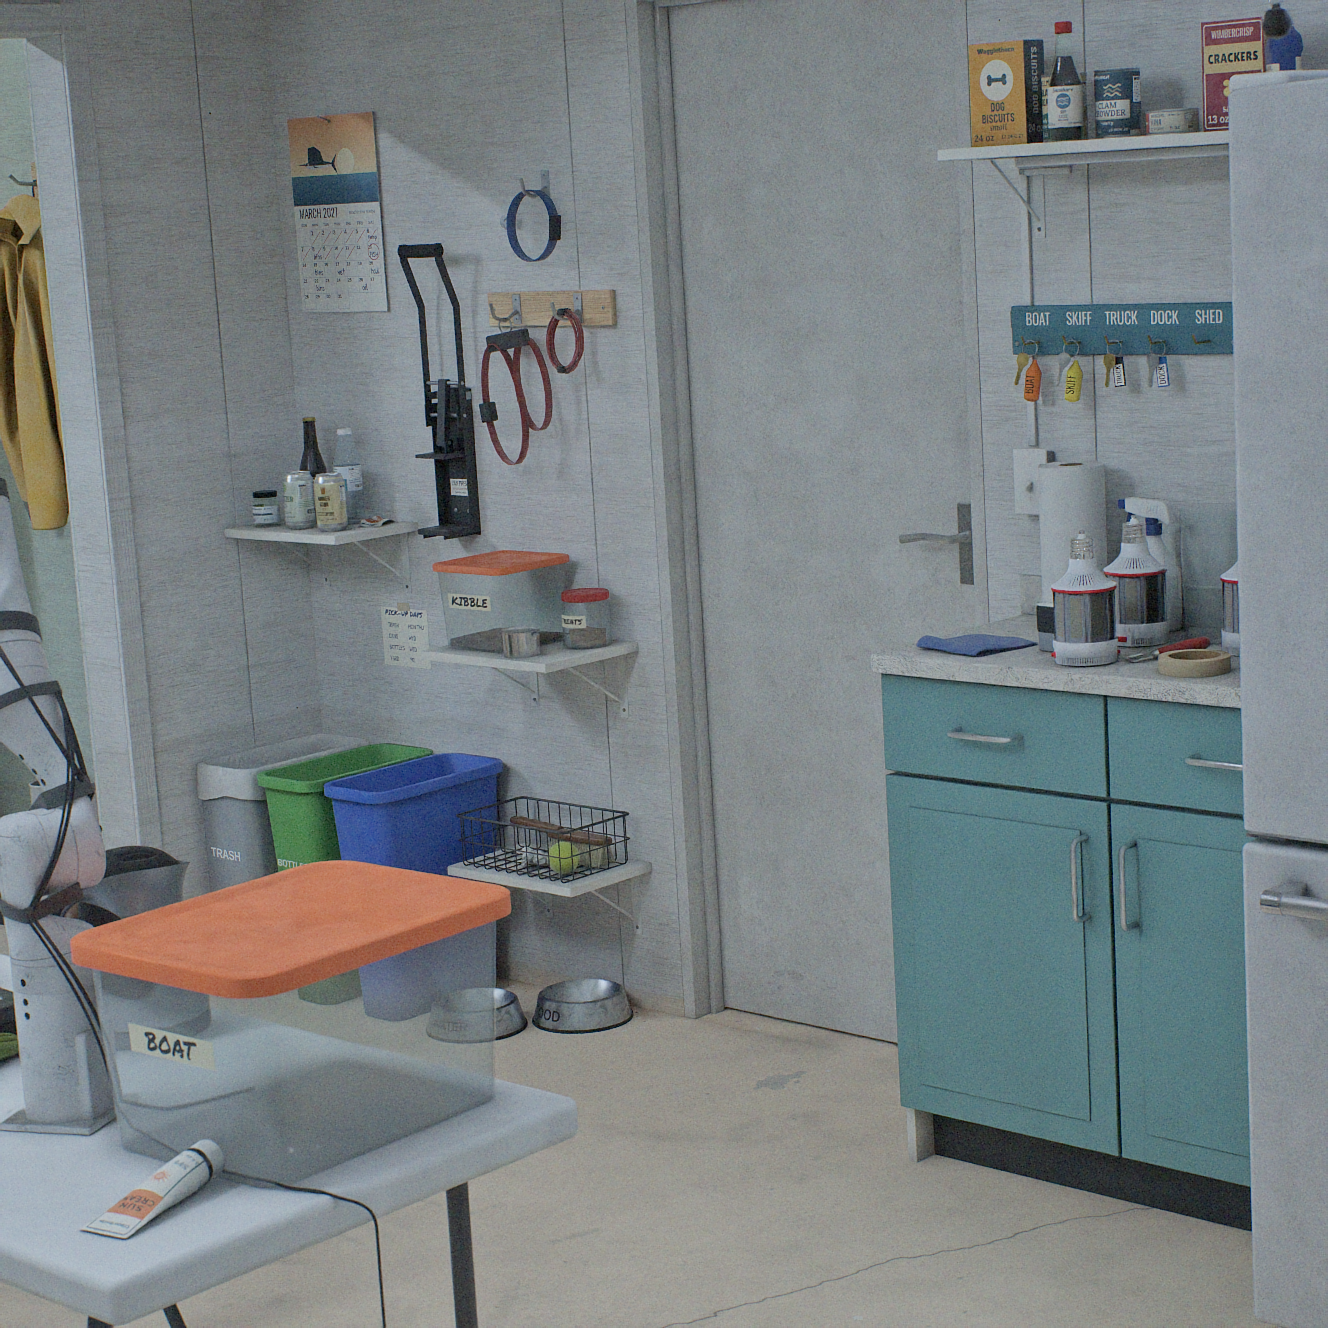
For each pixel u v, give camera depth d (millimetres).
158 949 2787
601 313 5478
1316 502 3550
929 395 5083
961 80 4825
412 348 5896
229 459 6061
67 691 6976
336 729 6281
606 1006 5625
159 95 5853
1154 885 4310
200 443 5999
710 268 5392
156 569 5937
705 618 5556
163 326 5904
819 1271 4325
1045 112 4556
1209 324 4553
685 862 5599
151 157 5849
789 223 5240
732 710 5548
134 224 5830
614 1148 4928
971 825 4535
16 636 2967
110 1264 2556
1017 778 4459
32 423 6634
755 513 5419
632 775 5661
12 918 2903
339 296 6013
